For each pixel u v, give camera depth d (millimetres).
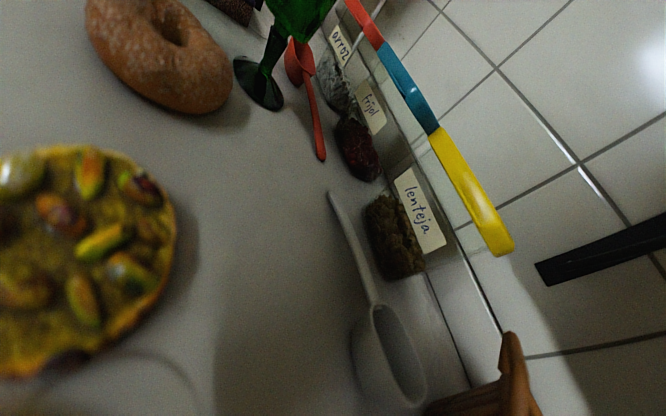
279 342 103
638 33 164
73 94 85
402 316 200
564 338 190
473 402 127
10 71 71
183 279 86
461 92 294
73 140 78
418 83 351
